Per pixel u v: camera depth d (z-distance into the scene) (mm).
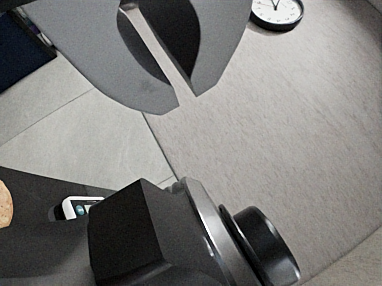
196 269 66
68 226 69
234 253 93
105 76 69
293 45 1000
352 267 611
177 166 877
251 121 904
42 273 54
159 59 1048
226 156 870
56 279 54
